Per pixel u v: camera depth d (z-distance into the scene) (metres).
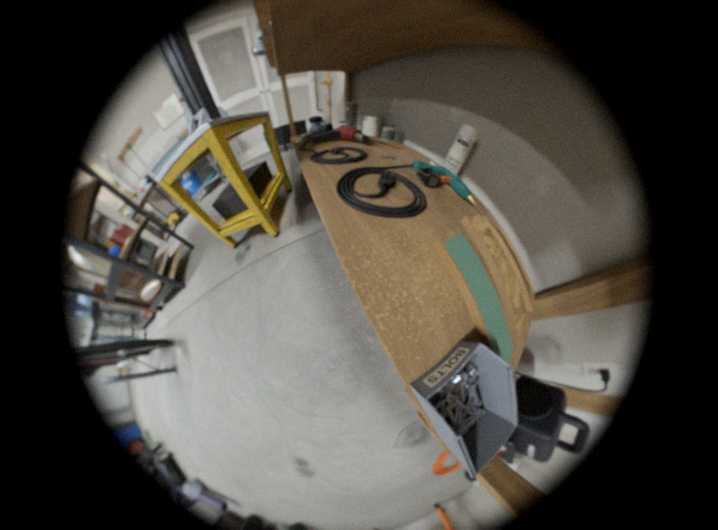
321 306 0.360
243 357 0.245
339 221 0.161
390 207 0.170
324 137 0.331
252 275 0.380
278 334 0.309
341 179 0.199
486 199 0.255
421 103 0.195
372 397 0.240
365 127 0.396
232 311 0.310
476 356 0.071
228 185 0.265
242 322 0.302
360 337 0.329
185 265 0.344
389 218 0.168
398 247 0.149
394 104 0.285
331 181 0.203
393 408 0.216
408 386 0.084
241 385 0.186
